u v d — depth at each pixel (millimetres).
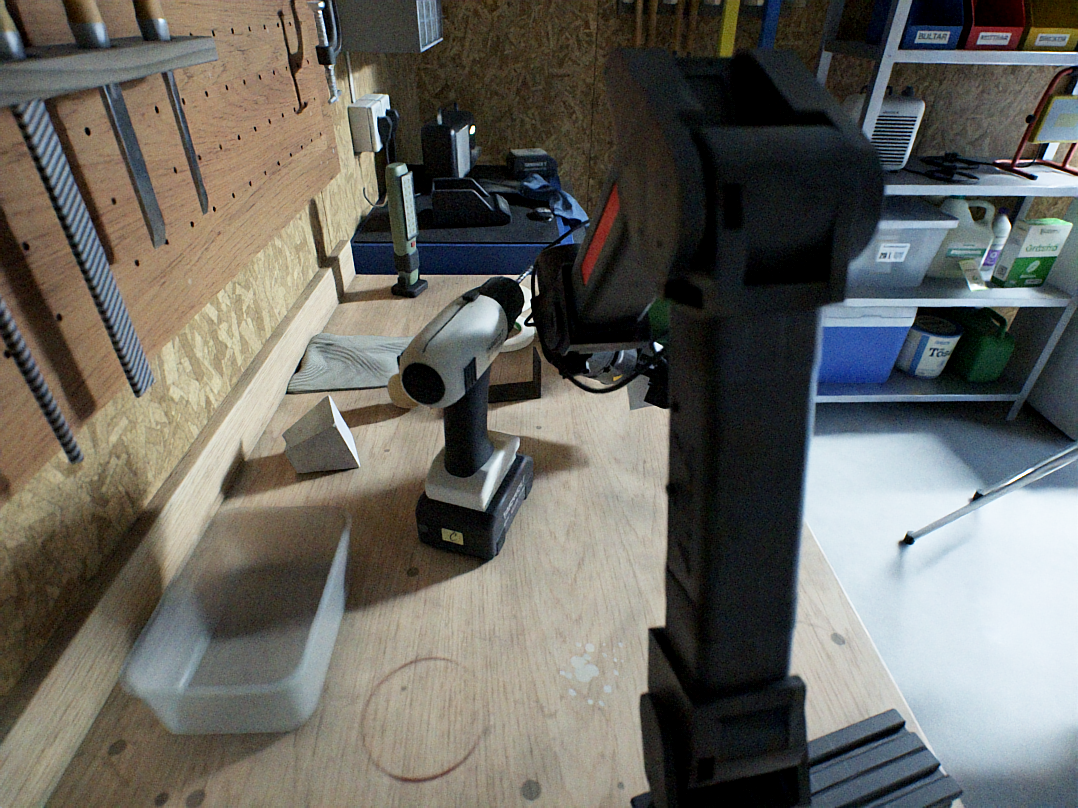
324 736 449
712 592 273
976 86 2088
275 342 805
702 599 276
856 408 2428
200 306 589
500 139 2121
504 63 1991
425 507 580
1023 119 2154
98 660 458
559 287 482
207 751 438
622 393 845
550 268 555
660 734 304
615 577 577
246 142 691
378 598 552
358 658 502
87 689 447
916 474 2094
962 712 1392
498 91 2036
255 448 729
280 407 801
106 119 457
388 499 660
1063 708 1404
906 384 2361
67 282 416
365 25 1105
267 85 750
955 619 1602
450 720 460
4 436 365
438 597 554
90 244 384
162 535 541
